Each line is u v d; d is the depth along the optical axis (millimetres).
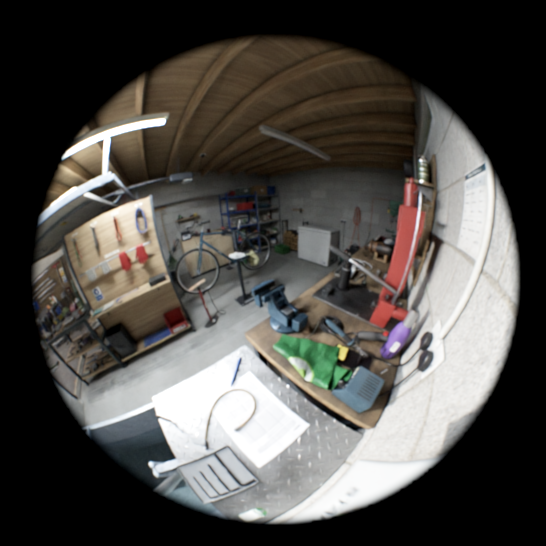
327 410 441
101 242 702
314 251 3249
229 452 196
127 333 1064
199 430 246
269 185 4096
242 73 253
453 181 146
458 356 85
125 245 938
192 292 1861
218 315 1953
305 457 187
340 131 1090
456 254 185
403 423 116
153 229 1129
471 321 81
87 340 588
